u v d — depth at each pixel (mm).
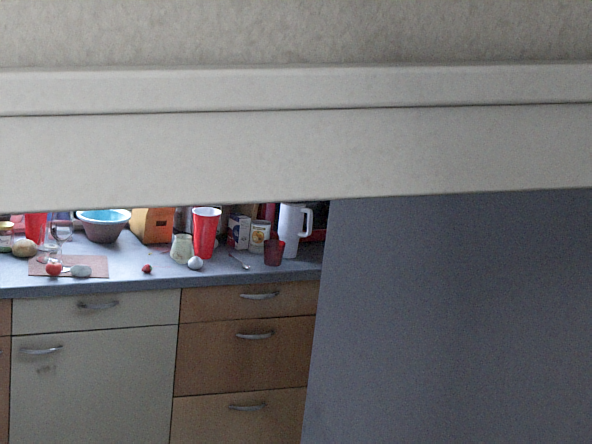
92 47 586
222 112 598
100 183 596
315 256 4207
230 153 608
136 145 593
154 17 588
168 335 4038
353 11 613
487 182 652
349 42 619
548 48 649
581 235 1252
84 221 4260
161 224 4279
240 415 4226
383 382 1664
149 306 3980
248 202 637
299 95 599
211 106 590
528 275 1341
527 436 1359
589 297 1245
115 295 3934
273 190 621
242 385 4183
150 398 4109
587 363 1254
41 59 582
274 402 4243
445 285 1502
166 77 578
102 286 3889
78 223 4419
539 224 1317
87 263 4052
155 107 582
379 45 624
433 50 633
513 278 1367
